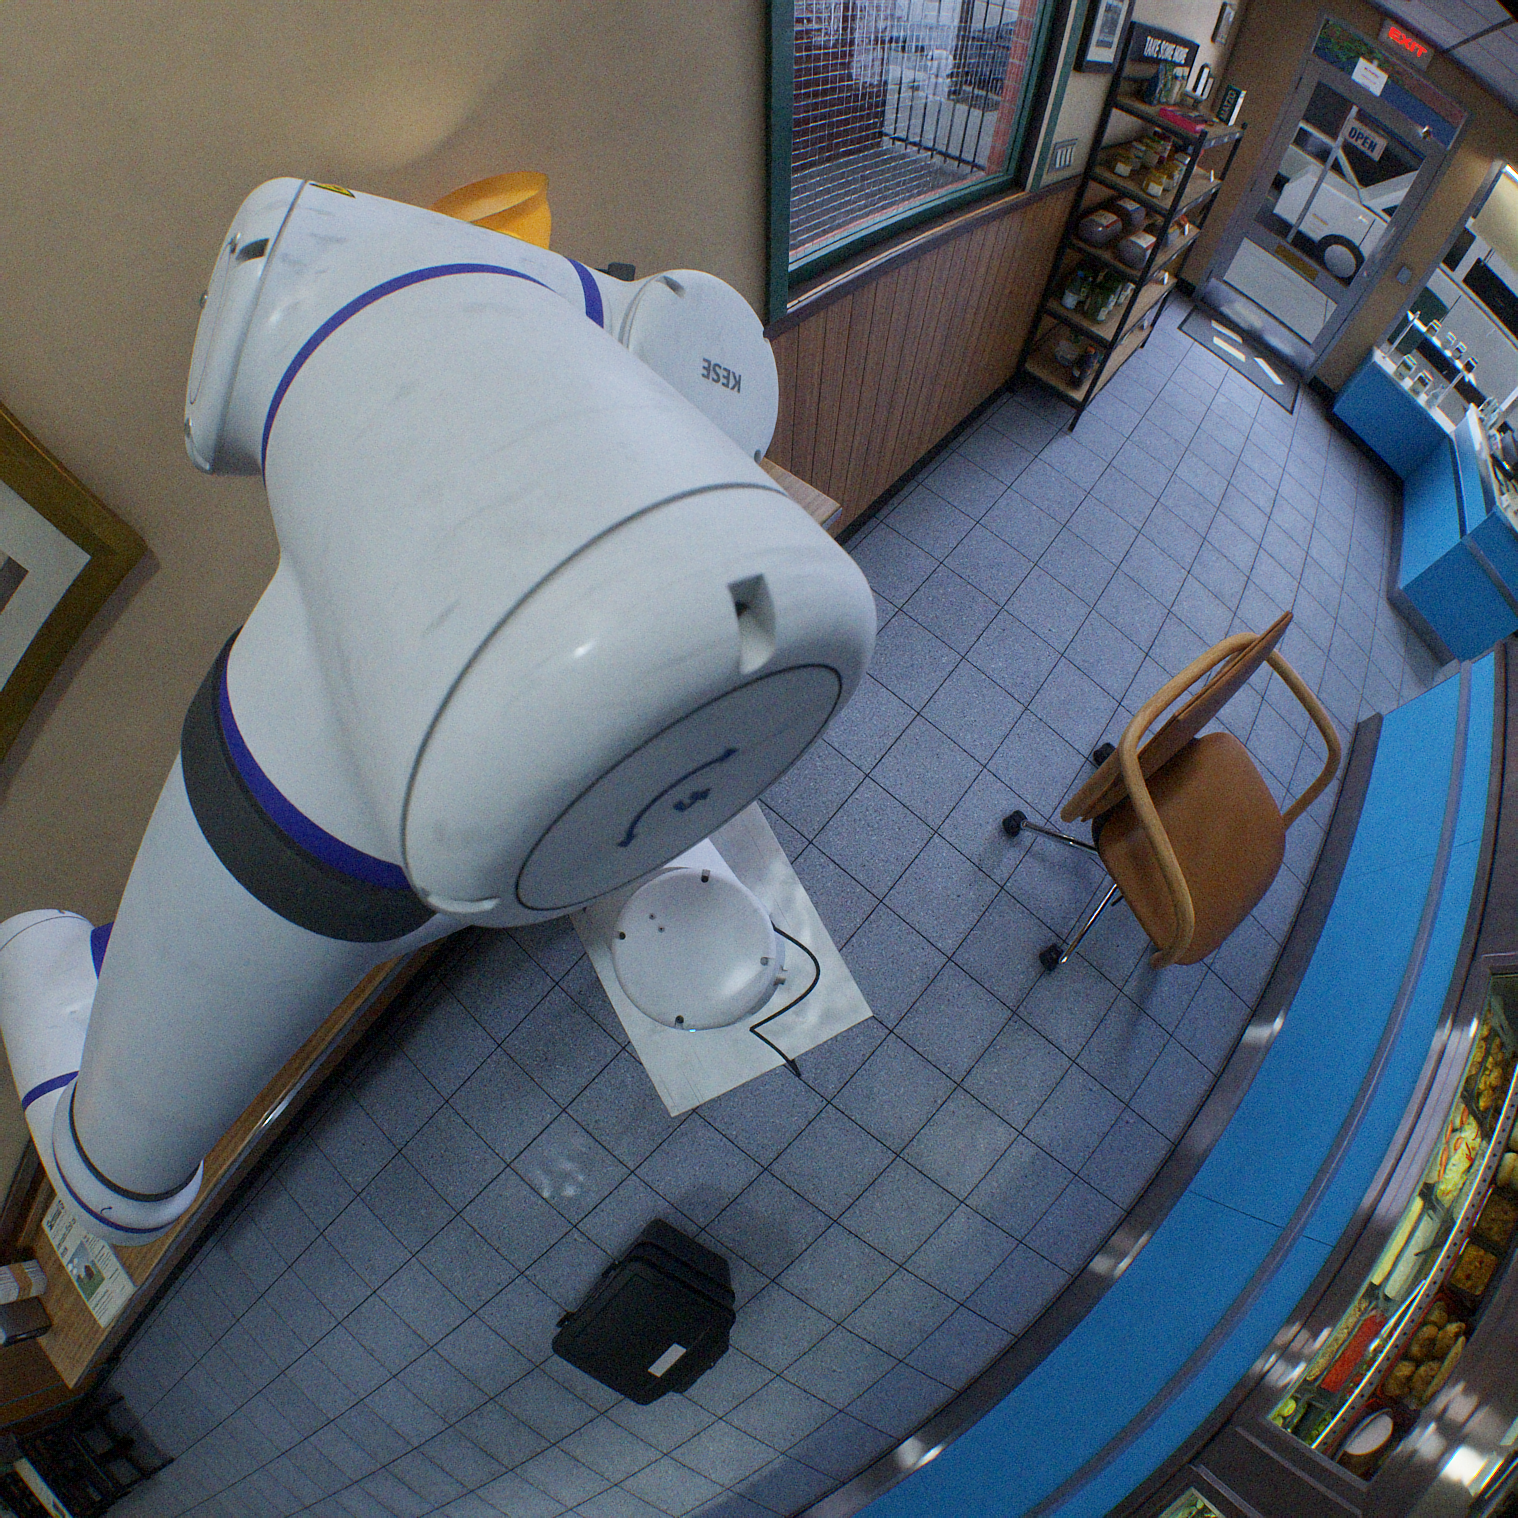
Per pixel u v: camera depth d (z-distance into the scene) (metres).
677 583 0.077
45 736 0.430
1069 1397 0.996
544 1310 1.438
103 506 0.369
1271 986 1.636
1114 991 1.706
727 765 0.117
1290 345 2.584
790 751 0.137
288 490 0.102
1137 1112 1.576
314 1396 1.227
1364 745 1.831
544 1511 1.115
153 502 0.426
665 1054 0.826
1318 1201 0.860
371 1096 1.654
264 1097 0.726
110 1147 0.169
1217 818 1.308
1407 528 2.144
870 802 1.918
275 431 0.108
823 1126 1.629
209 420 0.119
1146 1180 1.497
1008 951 1.765
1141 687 2.015
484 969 1.787
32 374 0.235
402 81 0.304
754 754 0.122
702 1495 1.171
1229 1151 1.311
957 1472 0.985
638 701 0.077
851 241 1.055
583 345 0.104
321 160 0.319
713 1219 1.546
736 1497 1.167
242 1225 1.463
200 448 0.128
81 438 0.316
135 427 0.361
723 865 0.678
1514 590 1.405
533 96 0.406
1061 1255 1.442
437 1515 1.056
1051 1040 1.673
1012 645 2.071
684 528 0.081
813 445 1.503
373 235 0.118
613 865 0.124
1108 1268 1.327
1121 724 1.974
